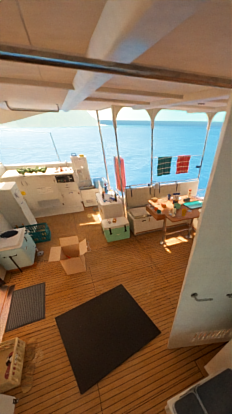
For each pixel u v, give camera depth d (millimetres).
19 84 1070
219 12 389
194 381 1527
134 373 1566
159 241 3345
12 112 3310
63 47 593
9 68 846
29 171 3578
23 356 1652
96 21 436
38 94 1635
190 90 1262
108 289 2351
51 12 405
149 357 1676
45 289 2328
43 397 1416
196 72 826
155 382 1515
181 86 1140
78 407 1371
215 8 376
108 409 1365
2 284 2383
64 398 1414
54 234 3471
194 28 456
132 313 2039
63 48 601
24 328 1884
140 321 1958
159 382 1515
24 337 1805
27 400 1399
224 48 568
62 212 4256
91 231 3598
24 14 415
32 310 2060
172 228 3777
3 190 2803
